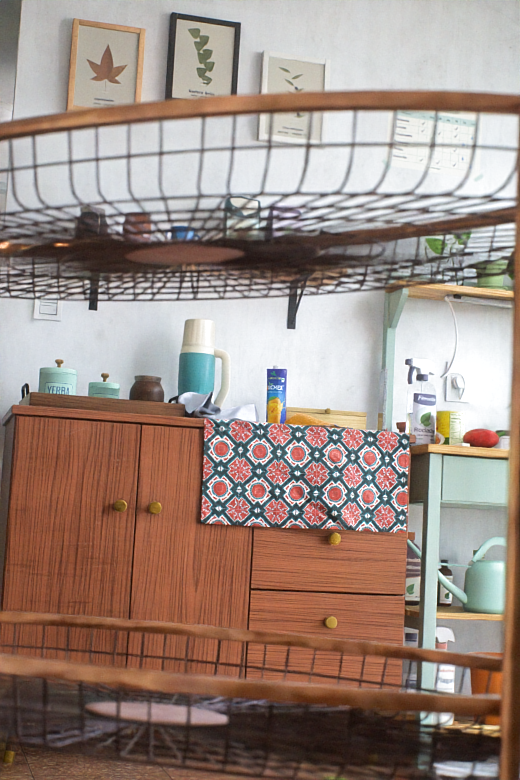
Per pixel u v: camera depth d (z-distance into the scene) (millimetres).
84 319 3409
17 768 2833
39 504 2909
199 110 796
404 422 3486
